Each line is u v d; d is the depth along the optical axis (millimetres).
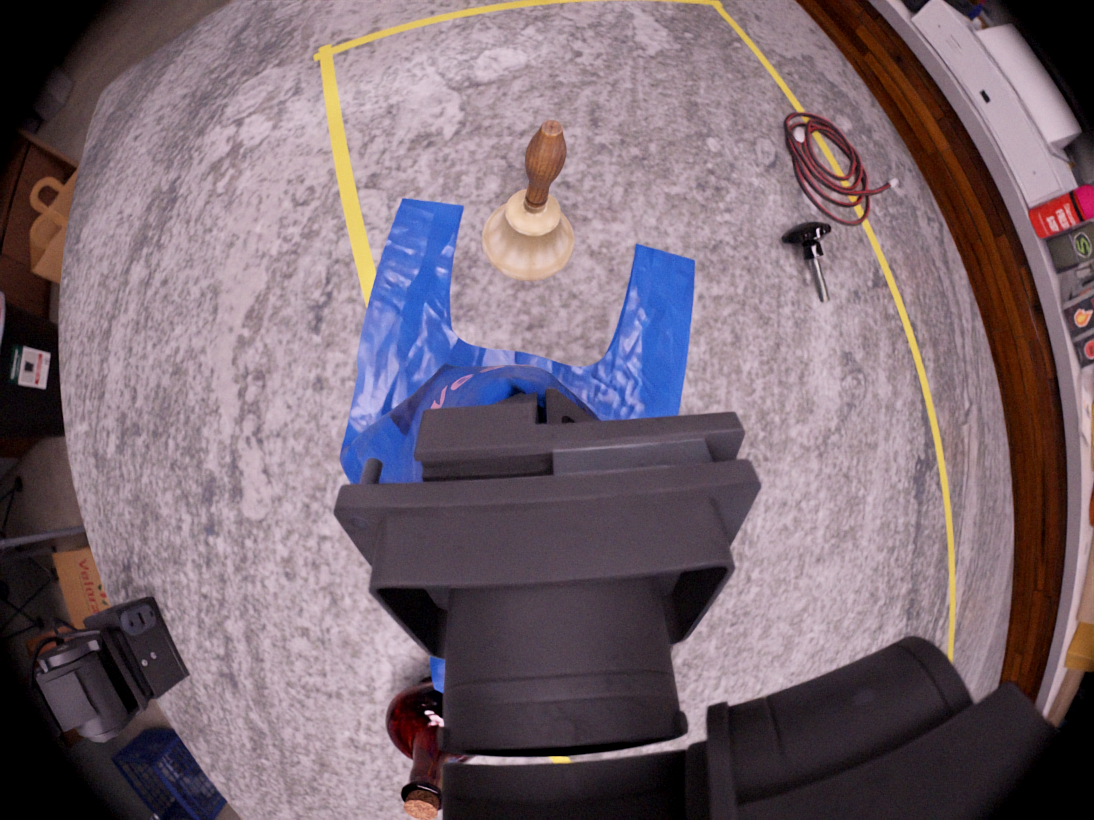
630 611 88
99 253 314
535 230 324
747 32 453
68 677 128
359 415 347
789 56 459
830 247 425
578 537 94
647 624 89
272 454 336
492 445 110
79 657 154
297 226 353
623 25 422
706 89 425
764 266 409
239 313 340
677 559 89
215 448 328
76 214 306
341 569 336
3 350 448
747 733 57
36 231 484
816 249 384
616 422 115
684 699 363
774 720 58
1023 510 506
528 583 87
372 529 103
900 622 404
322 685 321
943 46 344
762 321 403
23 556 628
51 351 667
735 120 425
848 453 406
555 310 377
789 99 445
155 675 246
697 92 422
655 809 55
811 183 423
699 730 362
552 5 412
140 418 315
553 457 110
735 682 371
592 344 378
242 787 285
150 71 331
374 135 369
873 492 408
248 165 350
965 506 434
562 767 60
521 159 385
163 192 332
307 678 320
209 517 321
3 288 578
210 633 308
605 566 89
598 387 374
